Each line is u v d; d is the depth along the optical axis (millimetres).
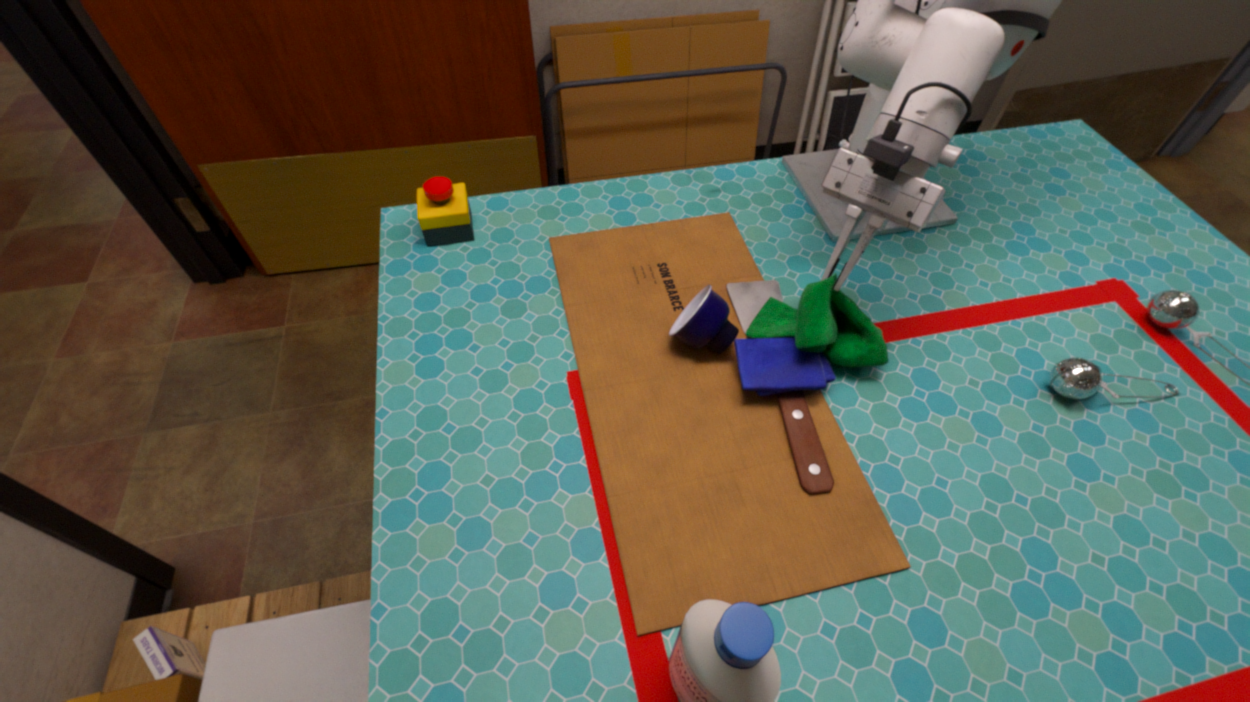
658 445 669
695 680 425
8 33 1256
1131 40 1831
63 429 1530
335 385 1629
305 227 1747
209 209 1707
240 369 1655
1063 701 527
